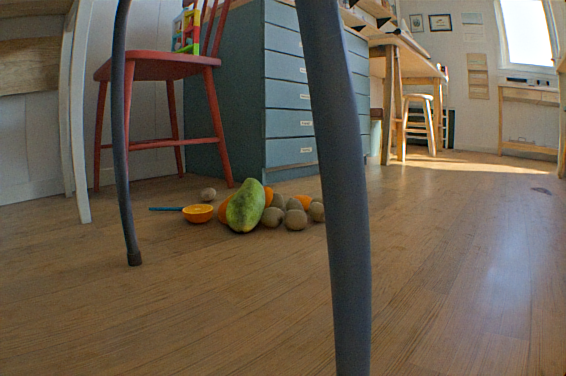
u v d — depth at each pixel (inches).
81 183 24.27
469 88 110.65
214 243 21.66
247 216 23.42
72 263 16.57
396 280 15.67
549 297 10.70
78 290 13.48
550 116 85.29
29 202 32.16
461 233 21.90
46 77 31.46
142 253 19.32
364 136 59.38
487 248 18.42
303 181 45.03
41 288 12.77
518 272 14.19
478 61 104.06
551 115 84.82
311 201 28.90
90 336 9.97
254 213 23.87
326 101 4.74
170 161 52.73
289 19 39.19
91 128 40.79
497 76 99.79
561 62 39.46
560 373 5.61
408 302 13.34
